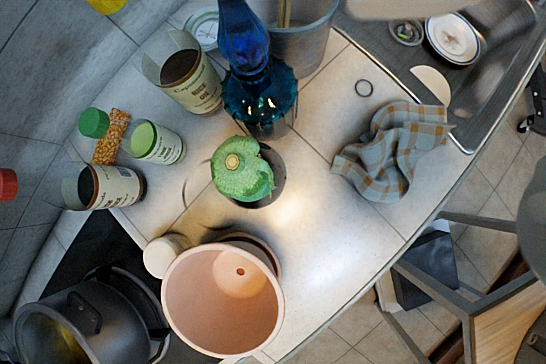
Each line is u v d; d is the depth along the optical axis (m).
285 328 0.369
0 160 0.283
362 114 0.365
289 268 0.369
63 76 0.299
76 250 0.419
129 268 0.412
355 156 0.349
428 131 0.317
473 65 0.518
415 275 0.579
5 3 0.157
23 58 0.223
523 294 0.329
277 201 0.371
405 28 0.507
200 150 0.377
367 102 0.365
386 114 0.340
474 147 0.351
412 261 0.912
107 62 0.353
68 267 0.420
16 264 0.461
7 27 0.178
